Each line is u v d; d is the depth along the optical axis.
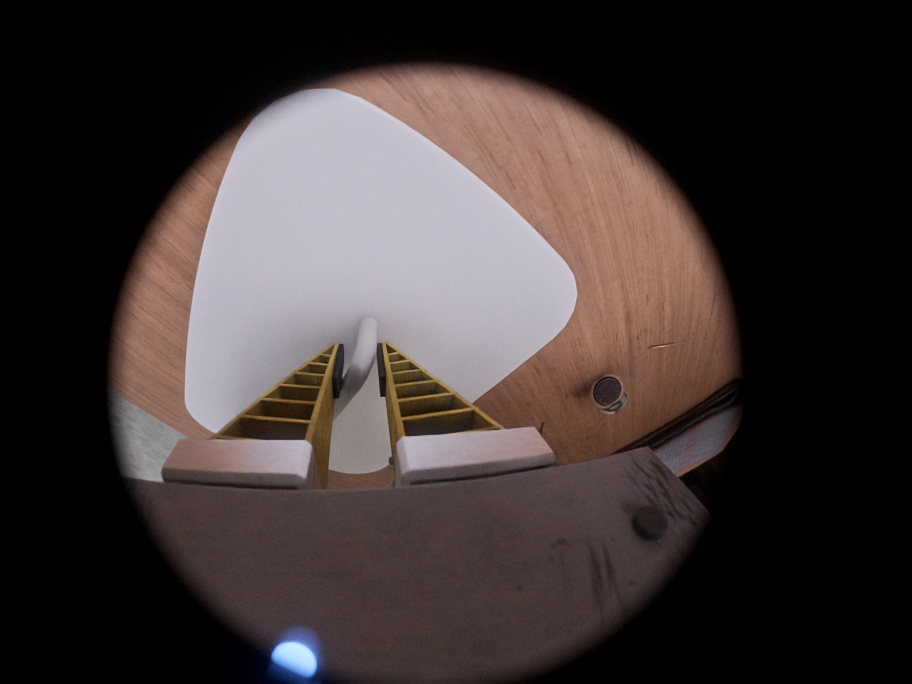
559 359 0.162
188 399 0.147
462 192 0.084
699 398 0.222
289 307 0.111
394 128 0.067
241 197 0.075
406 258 0.101
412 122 0.072
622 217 0.097
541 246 0.100
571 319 0.140
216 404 0.152
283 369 0.137
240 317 0.111
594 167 0.082
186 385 0.137
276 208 0.080
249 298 0.105
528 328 0.130
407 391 0.089
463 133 0.075
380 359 0.113
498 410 0.194
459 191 0.084
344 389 0.109
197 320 0.108
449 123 0.073
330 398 0.093
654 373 0.181
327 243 0.093
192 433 0.191
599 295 0.128
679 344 0.159
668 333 0.151
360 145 0.070
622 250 0.109
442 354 0.139
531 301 0.119
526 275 0.109
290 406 0.074
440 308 0.119
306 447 0.053
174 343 0.125
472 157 0.082
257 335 0.119
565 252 0.111
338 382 0.101
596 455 0.279
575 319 0.140
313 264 0.099
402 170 0.077
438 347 0.135
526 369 0.166
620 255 0.111
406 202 0.085
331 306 0.113
